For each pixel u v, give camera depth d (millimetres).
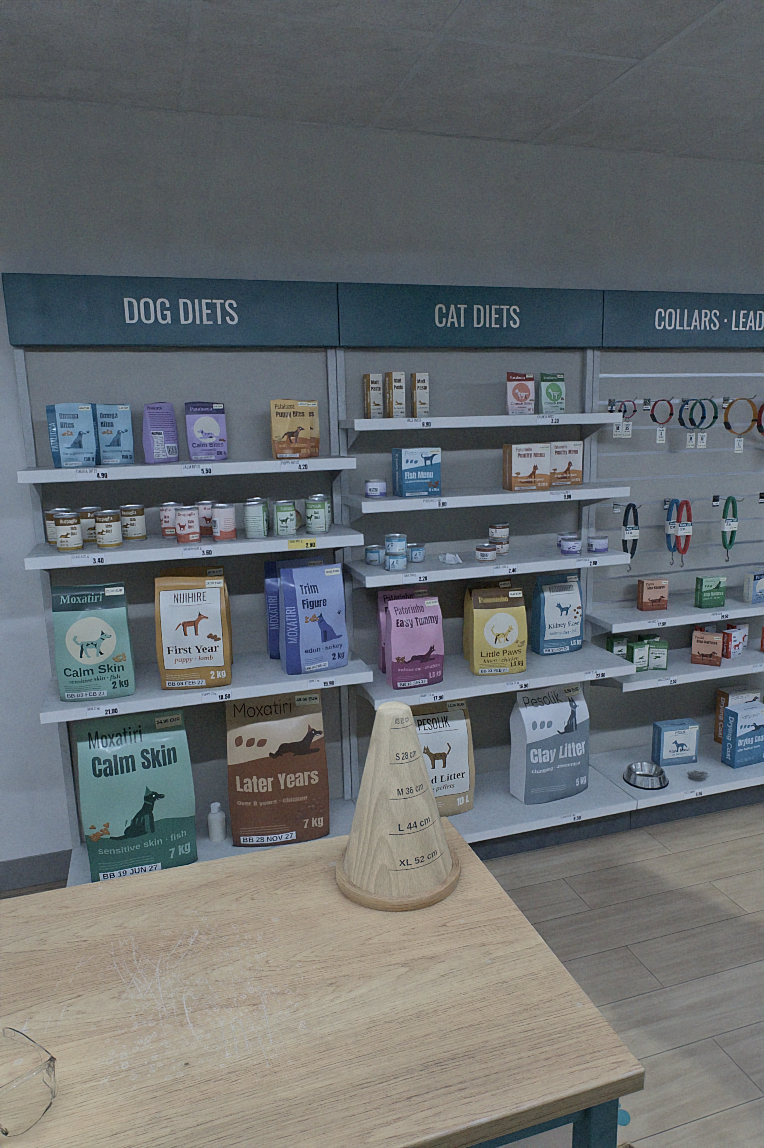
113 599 2240
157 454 2369
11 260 2269
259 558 2637
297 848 1367
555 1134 1670
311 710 2577
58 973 1069
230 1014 986
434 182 2601
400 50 1977
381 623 2690
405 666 2548
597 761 3150
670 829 2881
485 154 2635
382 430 2684
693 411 3054
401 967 1063
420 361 2678
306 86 2175
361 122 2447
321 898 1221
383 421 2448
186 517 2271
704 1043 1900
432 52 1993
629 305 2795
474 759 3050
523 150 2673
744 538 3249
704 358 3024
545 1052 914
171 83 2133
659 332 2853
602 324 2781
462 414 2762
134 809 2359
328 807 2616
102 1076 897
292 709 2568
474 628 2643
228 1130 824
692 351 3001
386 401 2535
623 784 2948
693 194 2902
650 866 2649
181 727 2437
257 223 2456
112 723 2370
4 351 2308
